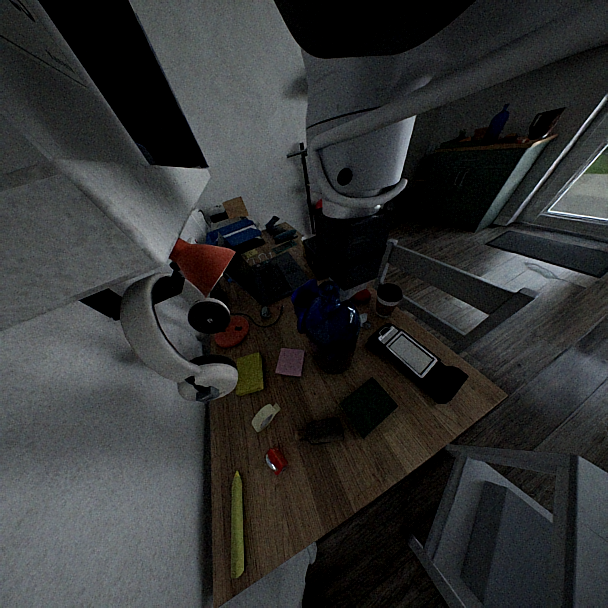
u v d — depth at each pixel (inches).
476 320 43.35
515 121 56.01
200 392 7.32
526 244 58.96
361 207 5.27
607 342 33.34
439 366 13.65
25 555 4.82
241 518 10.05
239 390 15.35
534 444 26.09
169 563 7.99
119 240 2.19
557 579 9.18
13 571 4.55
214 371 7.42
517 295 12.92
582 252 50.97
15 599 4.39
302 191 72.06
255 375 16.09
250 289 23.26
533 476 23.89
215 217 57.24
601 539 9.25
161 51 36.92
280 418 14.01
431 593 19.42
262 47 42.53
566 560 9.27
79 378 8.09
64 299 2.33
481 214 65.62
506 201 65.12
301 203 75.37
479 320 43.17
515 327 39.82
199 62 40.09
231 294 28.69
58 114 2.23
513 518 15.90
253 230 37.62
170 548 8.33
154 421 10.79
